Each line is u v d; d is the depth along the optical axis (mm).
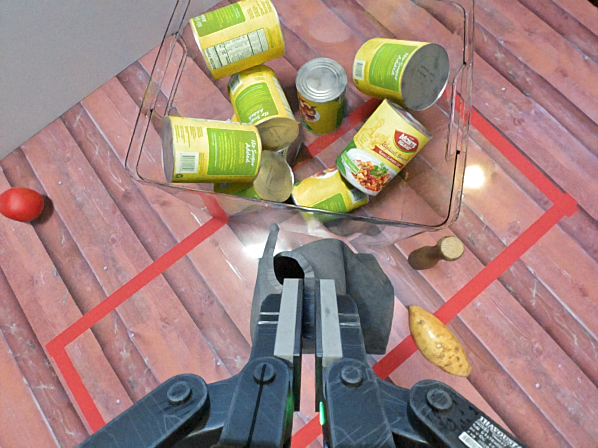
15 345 525
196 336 508
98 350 514
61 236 563
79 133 608
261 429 64
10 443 490
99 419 489
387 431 63
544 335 470
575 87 555
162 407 68
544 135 539
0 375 516
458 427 64
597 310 472
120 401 494
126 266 542
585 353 461
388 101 407
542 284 487
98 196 575
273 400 70
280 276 507
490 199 522
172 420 66
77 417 493
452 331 482
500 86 566
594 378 452
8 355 522
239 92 438
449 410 67
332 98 470
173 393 70
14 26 461
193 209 556
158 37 627
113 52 592
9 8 441
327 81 477
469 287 494
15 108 553
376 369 478
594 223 501
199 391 72
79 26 520
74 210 572
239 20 382
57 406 498
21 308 539
